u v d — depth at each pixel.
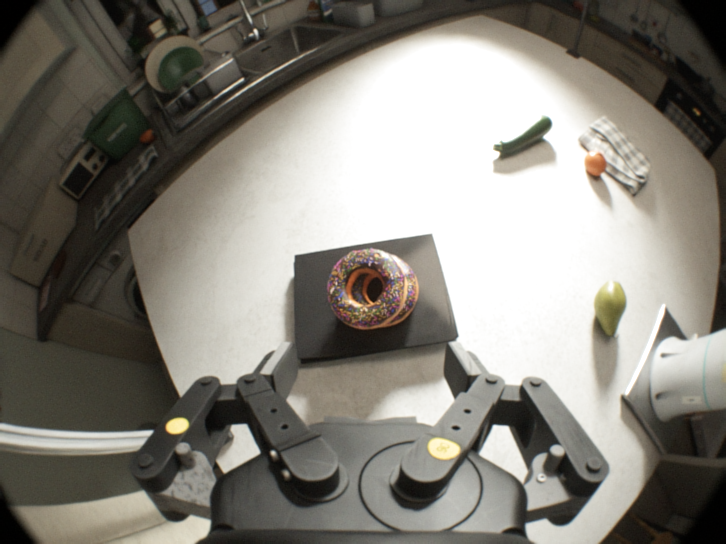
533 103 0.540
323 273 0.423
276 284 0.461
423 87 0.612
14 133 0.365
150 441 0.057
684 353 0.203
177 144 0.687
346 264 0.350
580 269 0.375
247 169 0.592
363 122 0.584
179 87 0.649
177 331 0.463
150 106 0.876
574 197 0.425
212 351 0.435
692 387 0.160
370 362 0.387
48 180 0.652
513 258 0.406
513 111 0.535
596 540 0.178
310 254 0.440
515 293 0.385
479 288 0.399
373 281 0.404
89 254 0.627
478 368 0.108
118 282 0.837
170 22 0.659
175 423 0.068
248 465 0.058
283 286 0.458
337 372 0.389
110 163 0.814
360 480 0.056
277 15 0.933
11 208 0.517
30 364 0.456
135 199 0.666
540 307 0.369
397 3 0.779
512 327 0.367
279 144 0.605
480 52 0.670
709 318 0.249
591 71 0.592
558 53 0.650
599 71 0.592
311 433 0.065
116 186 0.690
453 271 0.417
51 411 0.447
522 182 0.456
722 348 0.117
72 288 0.623
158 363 1.298
